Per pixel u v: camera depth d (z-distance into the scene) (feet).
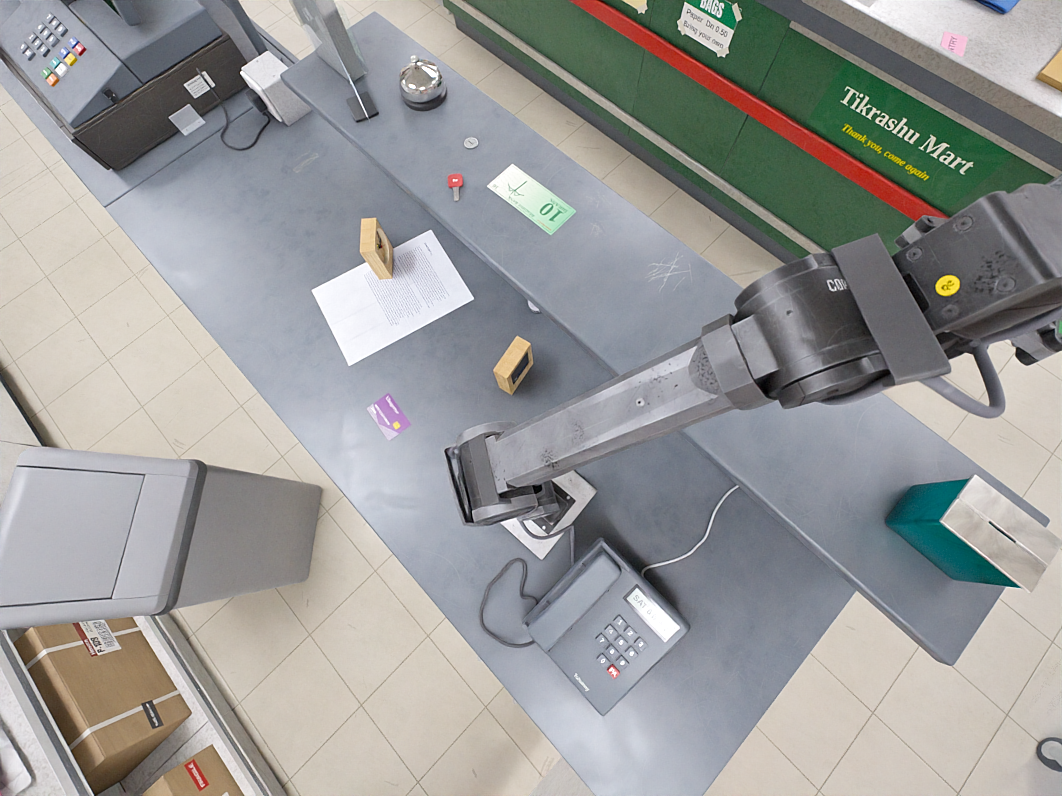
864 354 0.701
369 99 2.607
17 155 7.355
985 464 5.351
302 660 4.970
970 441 5.438
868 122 4.229
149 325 6.312
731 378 0.811
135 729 3.911
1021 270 0.618
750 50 4.542
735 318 0.863
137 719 3.987
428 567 2.562
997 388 0.785
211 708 4.539
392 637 5.009
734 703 2.312
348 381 2.923
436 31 7.891
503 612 2.478
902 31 3.583
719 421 1.977
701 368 0.856
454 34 7.853
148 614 3.181
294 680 4.914
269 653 5.003
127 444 5.795
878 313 0.709
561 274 2.228
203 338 6.221
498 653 2.418
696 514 2.599
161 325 6.306
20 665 3.606
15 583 2.739
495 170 2.437
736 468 1.914
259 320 3.082
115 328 6.317
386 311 3.068
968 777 4.452
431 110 2.583
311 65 2.726
